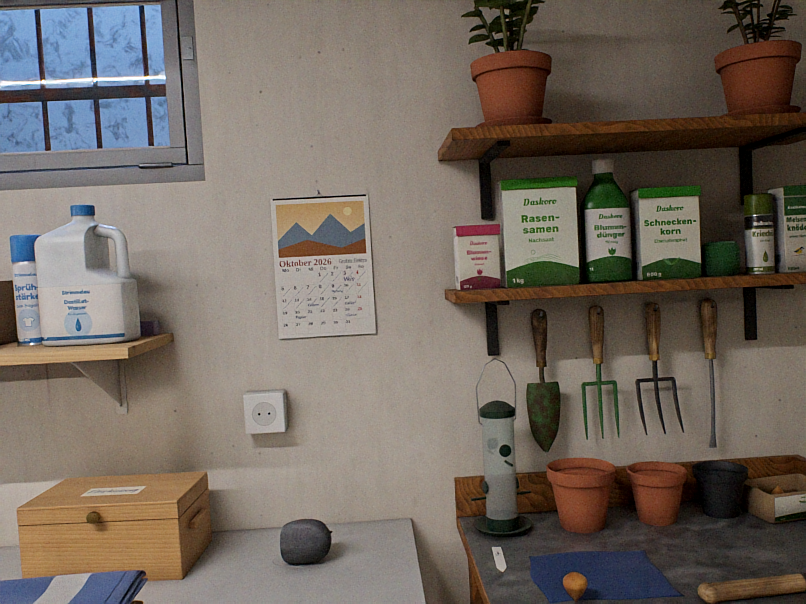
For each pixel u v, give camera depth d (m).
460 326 1.655
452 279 1.649
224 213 1.617
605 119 1.648
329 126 1.619
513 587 1.283
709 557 1.364
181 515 1.404
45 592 1.112
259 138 1.613
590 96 1.644
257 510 1.653
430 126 1.630
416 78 1.623
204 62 1.599
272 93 1.609
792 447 1.707
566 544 1.463
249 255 1.624
